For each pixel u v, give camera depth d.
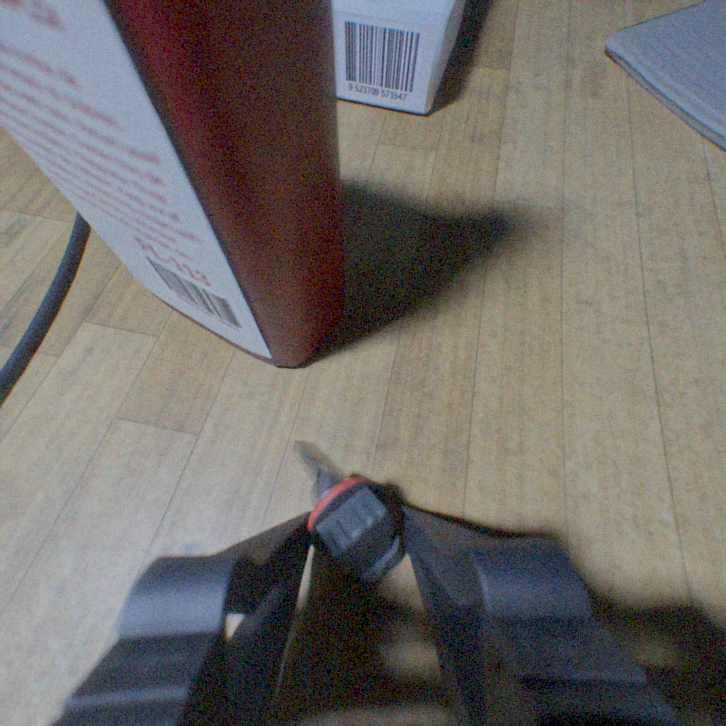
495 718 0.072
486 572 0.075
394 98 0.261
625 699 0.057
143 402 0.177
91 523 0.155
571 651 0.064
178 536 0.152
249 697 0.093
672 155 0.246
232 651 0.103
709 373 0.182
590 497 0.158
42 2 0.064
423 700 0.131
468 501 0.157
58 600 0.144
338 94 0.270
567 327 0.193
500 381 0.180
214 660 0.070
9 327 0.195
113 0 0.061
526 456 0.165
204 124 0.076
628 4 0.320
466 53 0.298
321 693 0.132
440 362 0.185
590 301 0.200
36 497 0.160
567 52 0.295
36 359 0.187
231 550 0.105
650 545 0.151
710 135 0.248
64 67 0.074
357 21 0.232
